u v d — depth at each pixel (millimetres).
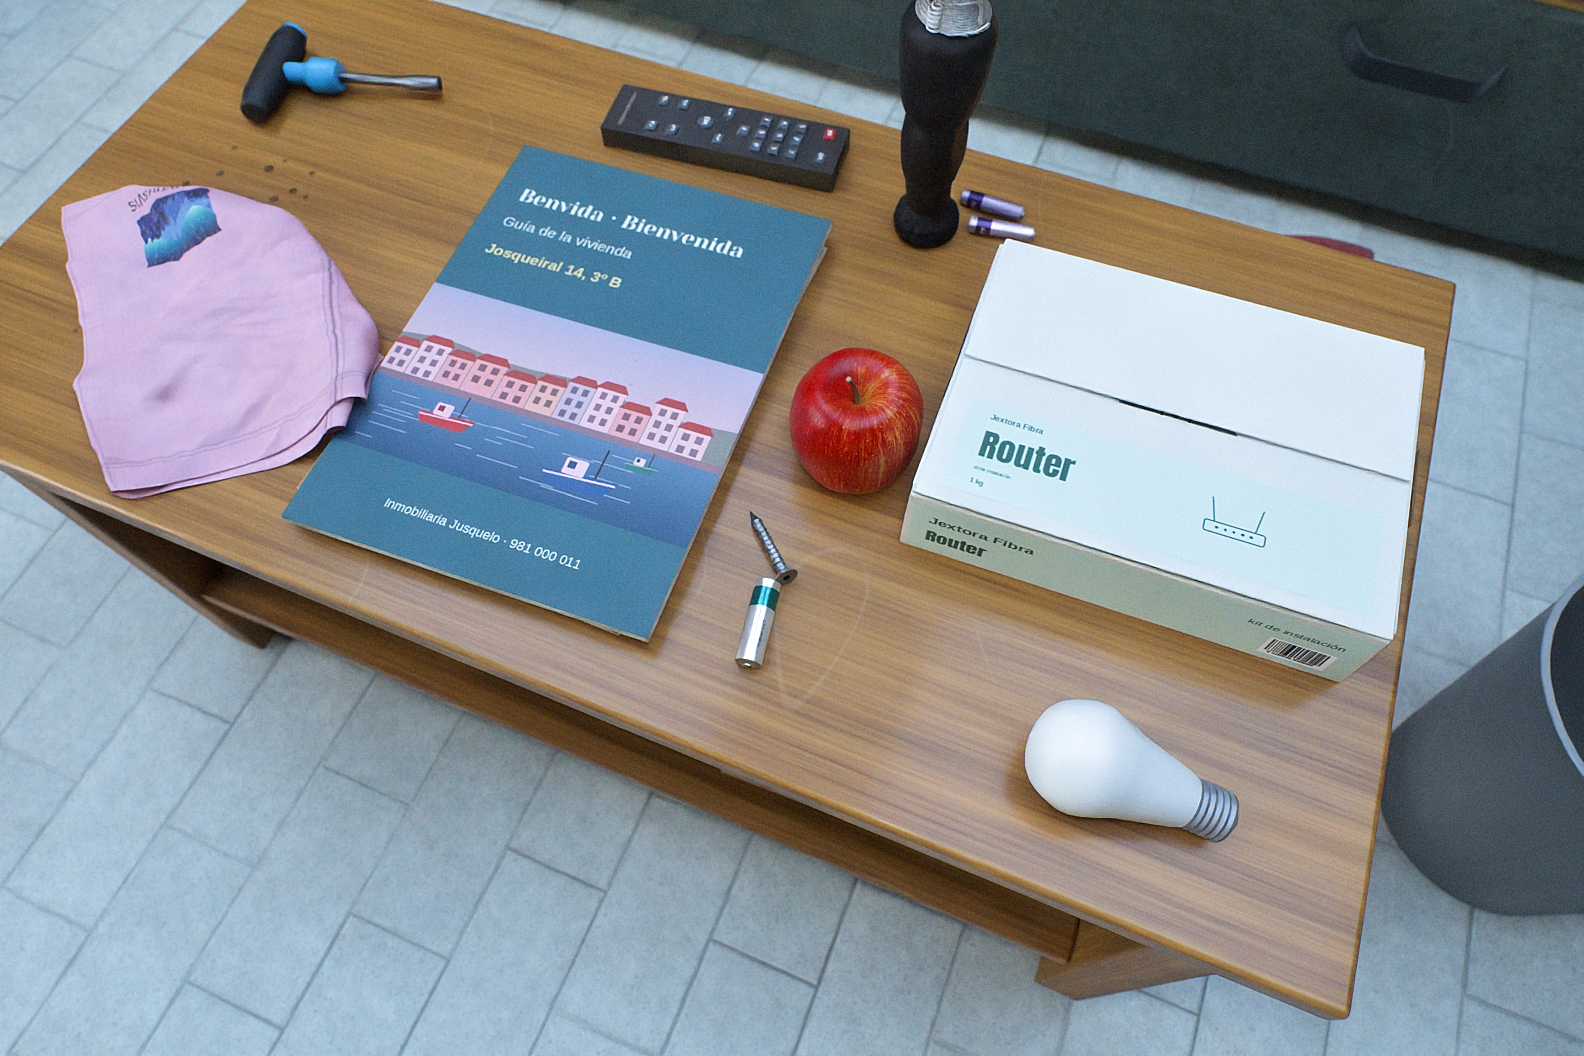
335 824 925
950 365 637
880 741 528
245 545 585
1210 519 516
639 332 631
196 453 610
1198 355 564
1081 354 565
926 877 772
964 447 538
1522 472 1078
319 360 618
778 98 750
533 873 903
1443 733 816
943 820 509
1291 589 498
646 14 1438
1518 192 1118
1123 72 1181
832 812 522
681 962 868
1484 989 850
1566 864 720
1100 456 534
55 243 694
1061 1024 842
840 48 1305
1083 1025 841
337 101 755
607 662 550
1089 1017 844
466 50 779
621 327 633
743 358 620
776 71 1380
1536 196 1114
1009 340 570
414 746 957
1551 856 726
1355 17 1032
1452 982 853
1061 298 583
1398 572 502
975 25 535
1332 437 538
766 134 708
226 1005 857
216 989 862
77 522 781
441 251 686
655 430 597
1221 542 510
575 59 773
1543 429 1102
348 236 693
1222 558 506
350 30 792
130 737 964
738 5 1310
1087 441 538
